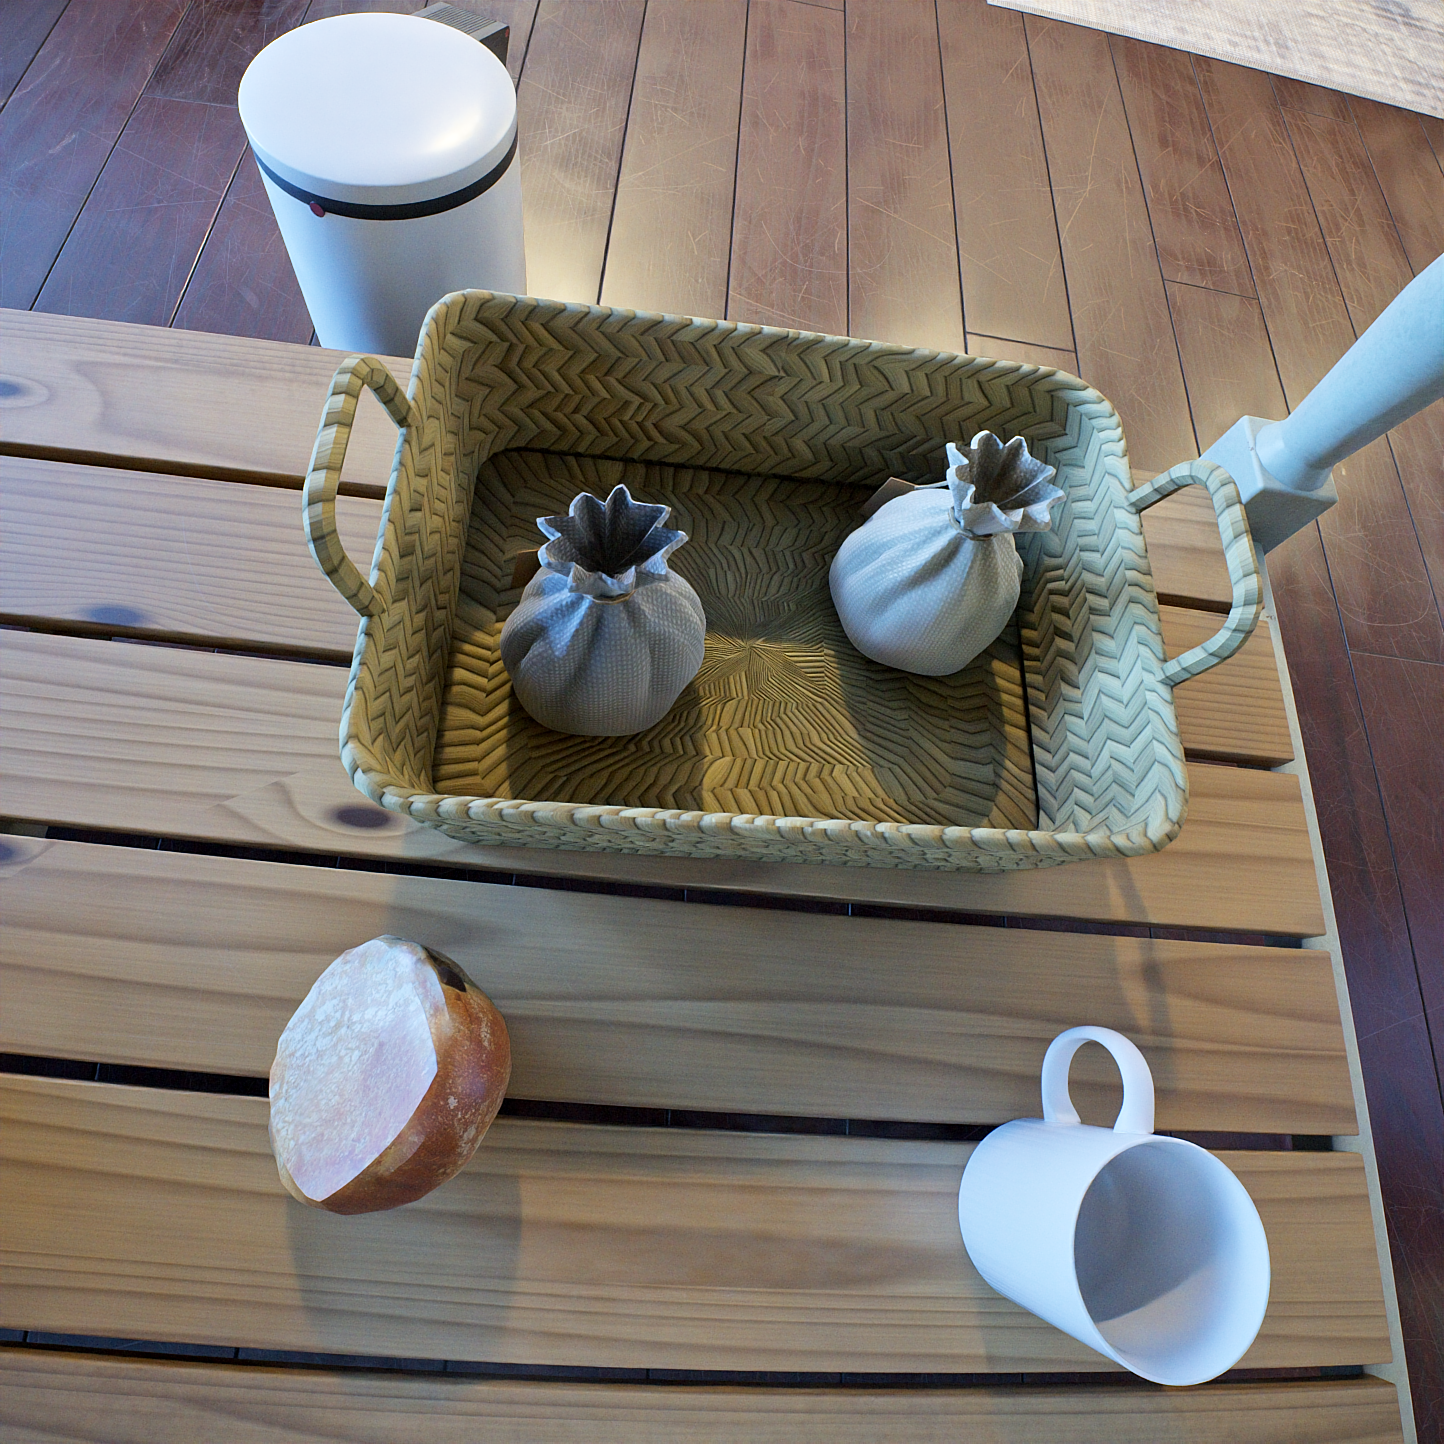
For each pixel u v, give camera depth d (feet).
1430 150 3.837
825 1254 1.200
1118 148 3.452
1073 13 3.769
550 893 1.330
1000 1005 1.362
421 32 1.775
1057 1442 1.149
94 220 2.604
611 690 1.222
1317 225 3.469
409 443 1.171
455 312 1.264
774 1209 1.212
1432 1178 2.099
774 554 1.576
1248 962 1.446
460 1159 0.993
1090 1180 0.985
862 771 1.446
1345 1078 1.394
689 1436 1.098
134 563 1.428
